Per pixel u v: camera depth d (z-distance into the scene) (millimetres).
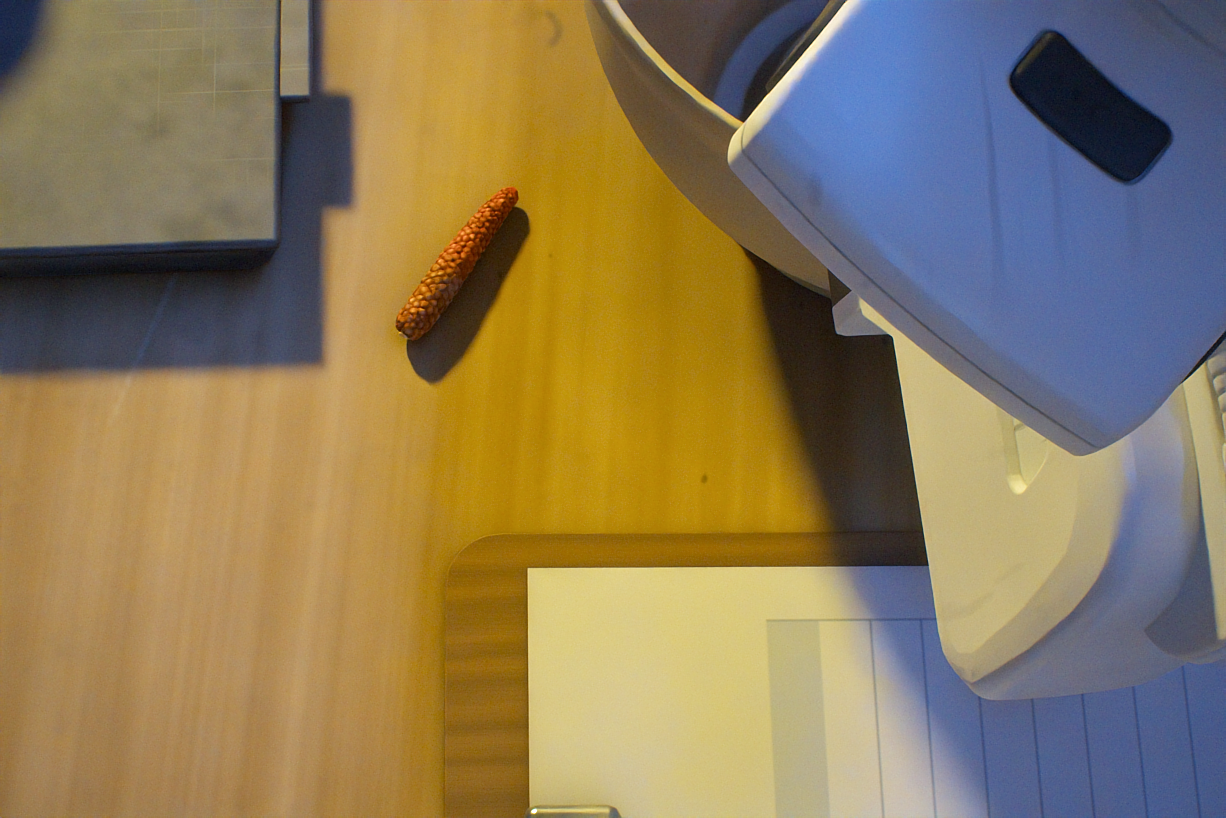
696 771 536
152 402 575
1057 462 390
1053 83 322
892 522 567
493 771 536
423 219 598
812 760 538
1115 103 322
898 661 548
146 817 532
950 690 545
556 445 573
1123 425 325
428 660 550
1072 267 323
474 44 620
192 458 569
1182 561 379
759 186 332
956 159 322
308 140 607
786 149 323
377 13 623
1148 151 322
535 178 604
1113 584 380
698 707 542
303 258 592
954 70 323
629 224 599
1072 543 386
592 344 585
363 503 565
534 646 547
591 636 549
